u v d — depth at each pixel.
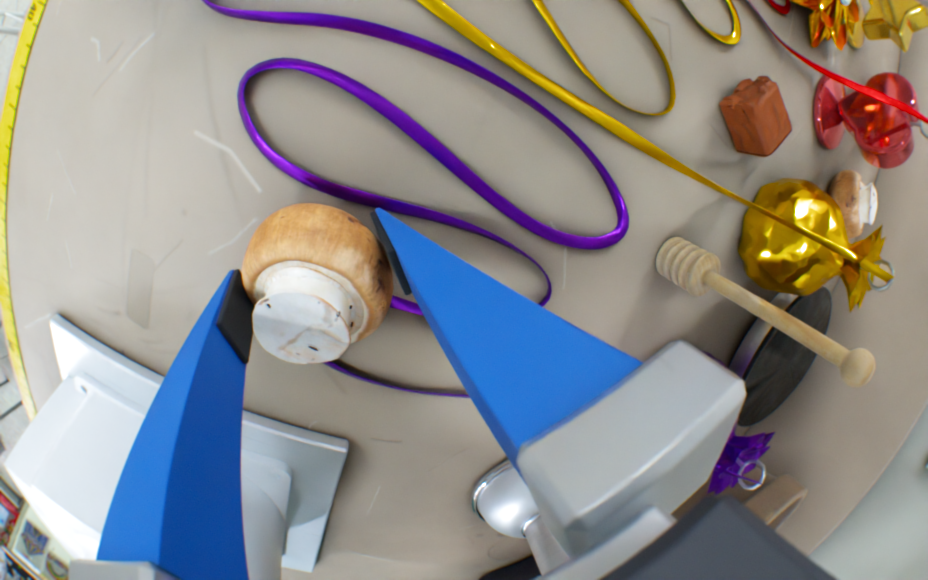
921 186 0.185
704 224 0.171
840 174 0.188
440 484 0.171
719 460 0.130
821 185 0.200
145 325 0.109
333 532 0.165
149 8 0.083
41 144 0.075
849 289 0.119
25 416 0.633
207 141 0.104
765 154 0.144
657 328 0.180
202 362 0.060
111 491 0.060
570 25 0.129
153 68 0.091
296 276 0.091
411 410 0.153
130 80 0.088
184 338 0.116
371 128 0.120
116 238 0.099
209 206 0.110
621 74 0.139
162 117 0.096
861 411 0.173
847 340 0.215
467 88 0.125
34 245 0.080
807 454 0.197
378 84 0.117
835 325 0.231
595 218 0.152
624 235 0.154
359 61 0.113
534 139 0.137
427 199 0.132
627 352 0.178
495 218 0.140
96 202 0.092
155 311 0.110
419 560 0.193
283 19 0.101
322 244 0.091
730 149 0.165
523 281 0.150
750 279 0.196
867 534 0.110
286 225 0.091
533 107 0.133
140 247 0.103
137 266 0.104
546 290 0.154
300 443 0.133
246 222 0.115
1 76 0.421
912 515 0.083
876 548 0.093
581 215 0.150
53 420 0.063
